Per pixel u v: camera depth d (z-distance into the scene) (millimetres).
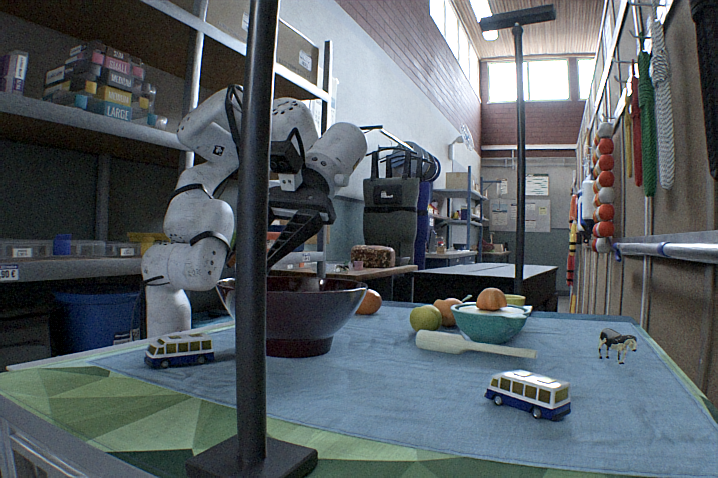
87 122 982
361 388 442
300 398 407
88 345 1106
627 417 346
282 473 246
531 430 334
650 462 263
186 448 291
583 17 6882
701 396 380
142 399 374
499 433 331
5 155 1160
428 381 466
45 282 1307
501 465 281
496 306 640
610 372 482
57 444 295
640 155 1308
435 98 5740
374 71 3824
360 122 3584
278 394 414
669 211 1089
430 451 305
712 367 705
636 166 1353
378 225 3338
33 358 903
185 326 928
